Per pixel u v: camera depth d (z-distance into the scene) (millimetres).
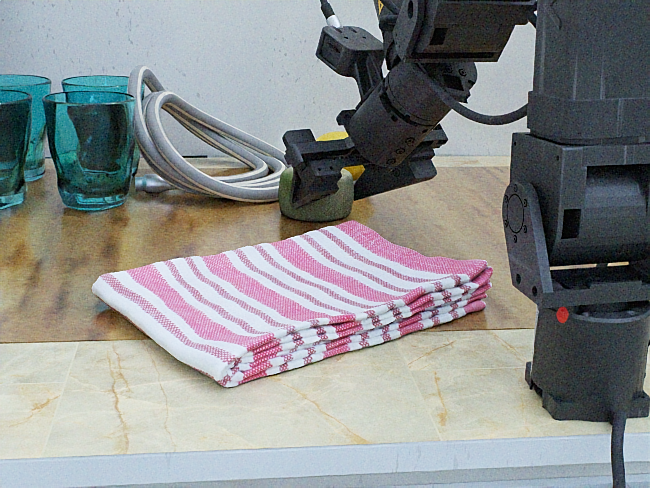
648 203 503
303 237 748
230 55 1098
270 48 1090
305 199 822
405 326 620
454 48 678
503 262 766
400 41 702
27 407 515
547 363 519
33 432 489
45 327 618
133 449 475
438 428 502
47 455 468
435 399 534
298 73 1105
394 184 862
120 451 473
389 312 608
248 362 546
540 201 510
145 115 953
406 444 488
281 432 495
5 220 849
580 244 502
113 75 1079
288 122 1118
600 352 500
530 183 512
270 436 490
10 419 502
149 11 1065
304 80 1110
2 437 484
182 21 1078
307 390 542
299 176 784
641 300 508
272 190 922
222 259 699
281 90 1104
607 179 503
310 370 567
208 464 478
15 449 473
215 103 1112
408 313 618
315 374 562
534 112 518
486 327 634
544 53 508
